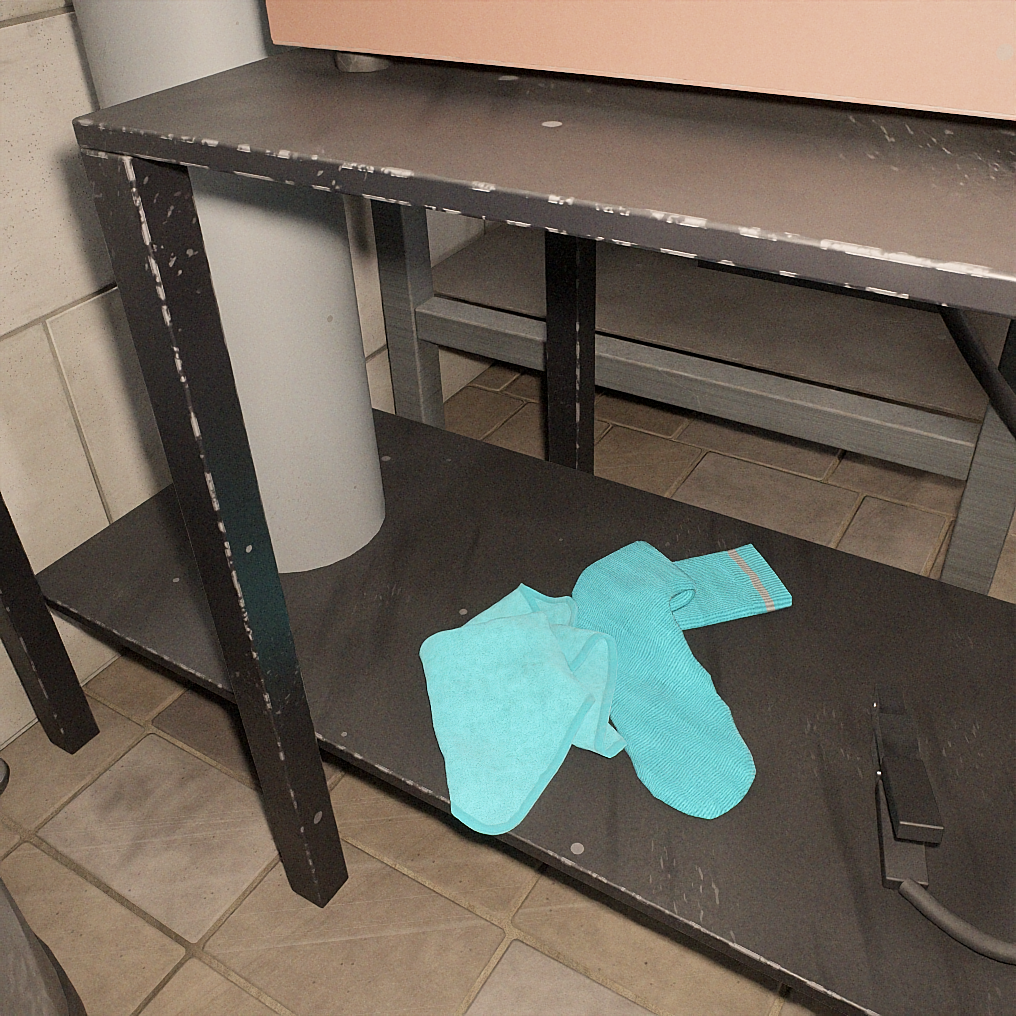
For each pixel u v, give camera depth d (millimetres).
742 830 556
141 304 434
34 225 719
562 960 659
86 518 835
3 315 719
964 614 689
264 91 416
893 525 1020
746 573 721
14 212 703
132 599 739
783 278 1029
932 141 325
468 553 767
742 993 633
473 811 569
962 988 478
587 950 662
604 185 301
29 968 537
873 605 701
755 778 585
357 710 641
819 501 1058
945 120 344
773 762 593
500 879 708
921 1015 468
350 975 654
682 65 345
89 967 666
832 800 570
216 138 361
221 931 684
